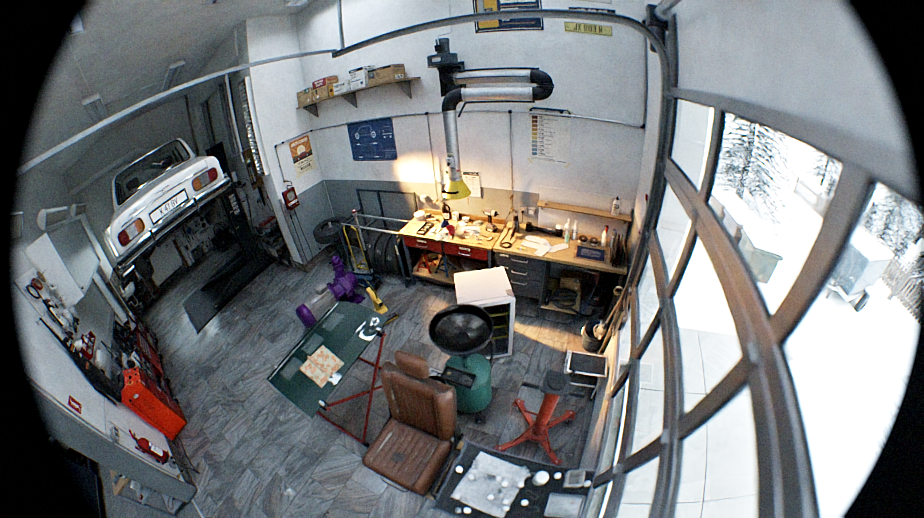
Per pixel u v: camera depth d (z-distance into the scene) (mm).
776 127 309
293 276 4287
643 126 2110
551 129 2574
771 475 142
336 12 2448
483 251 3110
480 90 2226
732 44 431
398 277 4103
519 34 2101
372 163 3706
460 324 1920
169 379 2121
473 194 3373
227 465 1493
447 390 1559
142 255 1425
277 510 1277
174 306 3599
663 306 1183
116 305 2162
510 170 3020
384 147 3473
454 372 1979
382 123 3274
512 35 2132
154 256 3789
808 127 191
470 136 2968
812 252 218
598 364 2131
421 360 1525
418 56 2590
